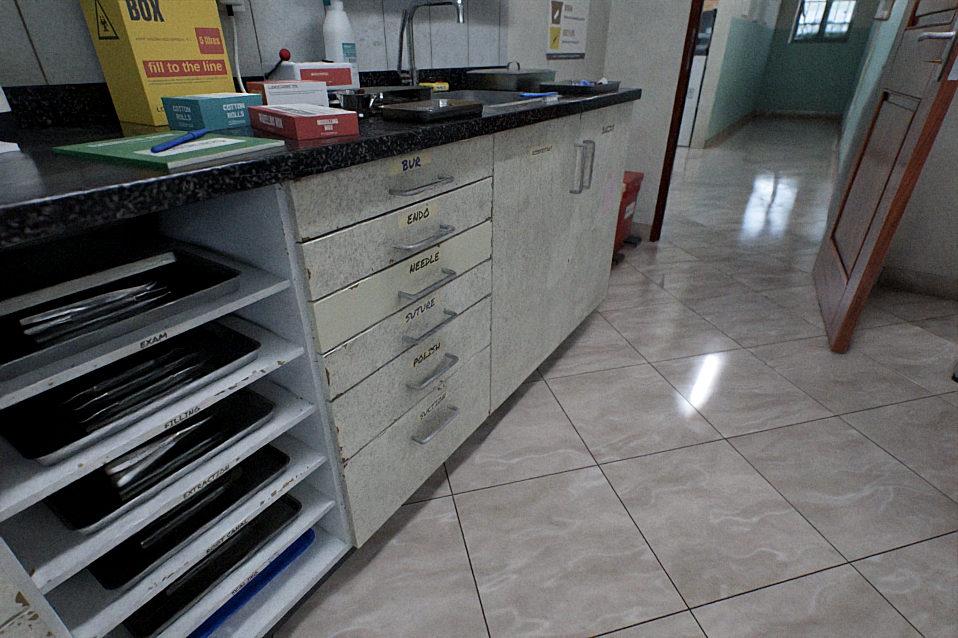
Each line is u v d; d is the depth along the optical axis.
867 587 1.029
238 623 0.847
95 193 0.446
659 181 2.722
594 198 1.586
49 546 0.583
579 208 1.499
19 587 0.512
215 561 0.813
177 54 0.797
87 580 0.666
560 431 1.448
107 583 0.641
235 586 0.779
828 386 1.646
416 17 1.414
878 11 6.765
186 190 0.511
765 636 0.943
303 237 0.673
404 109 0.839
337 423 0.834
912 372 1.718
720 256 2.683
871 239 1.669
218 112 0.761
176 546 0.688
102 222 0.457
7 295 0.657
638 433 1.441
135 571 0.674
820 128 7.123
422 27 1.445
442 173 0.892
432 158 0.857
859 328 1.990
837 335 1.792
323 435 0.846
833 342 1.820
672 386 1.645
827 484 1.274
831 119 8.047
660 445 1.398
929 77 1.492
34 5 0.754
